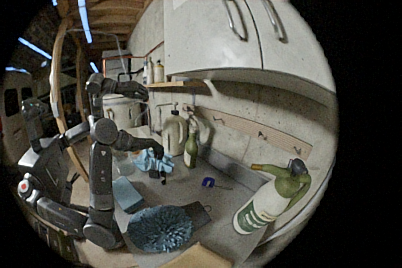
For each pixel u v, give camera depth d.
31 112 0.109
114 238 0.108
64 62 1.774
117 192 0.308
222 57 0.147
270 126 0.247
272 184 0.126
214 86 0.446
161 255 0.111
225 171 0.438
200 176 0.452
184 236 0.159
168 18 0.223
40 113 0.169
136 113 1.275
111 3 0.494
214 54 0.159
